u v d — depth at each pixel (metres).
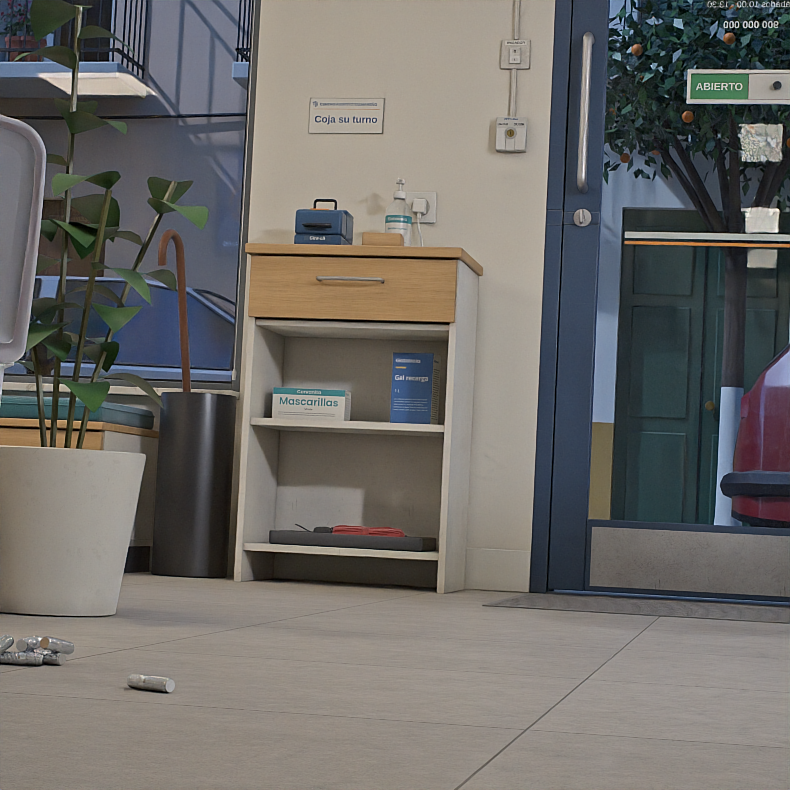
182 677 2.094
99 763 1.386
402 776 1.397
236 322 5.245
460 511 4.848
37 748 1.451
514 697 2.051
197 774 1.355
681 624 3.729
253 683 2.065
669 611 4.198
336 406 4.844
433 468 4.984
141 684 1.928
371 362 5.038
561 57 5.031
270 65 5.185
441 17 5.101
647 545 4.895
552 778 1.425
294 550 4.730
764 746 1.702
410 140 5.093
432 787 1.348
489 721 1.800
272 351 4.965
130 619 3.053
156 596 3.819
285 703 1.873
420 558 4.667
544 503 4.954
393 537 4.725
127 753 1.448
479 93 5.066
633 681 2.333
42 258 3.166
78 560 3.027
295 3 5.184
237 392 5.118
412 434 4.913
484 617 3.635
